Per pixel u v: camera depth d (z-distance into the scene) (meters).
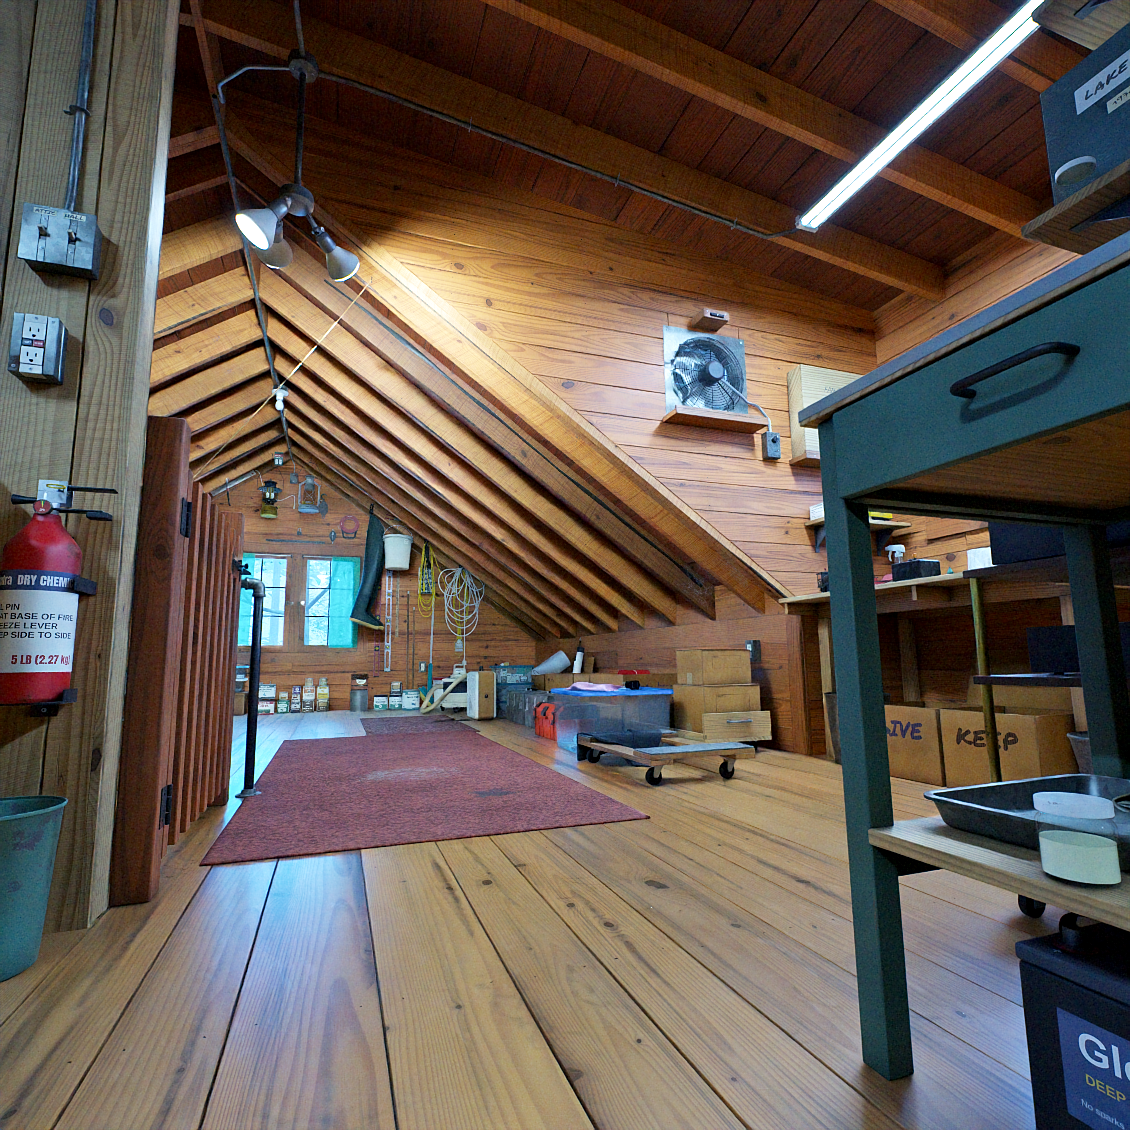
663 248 3.094
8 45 1.260
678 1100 0.660
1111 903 0.496
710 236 3.056
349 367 3.719
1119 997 0.544
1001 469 0.699
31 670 1.041
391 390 3.769
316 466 6.258
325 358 4.124
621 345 2.939
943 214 2.793
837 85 2.261
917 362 0.663
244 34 2.102
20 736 1.119
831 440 0.797
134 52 1.339
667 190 2.606
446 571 6.846
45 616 1.061
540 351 2.793
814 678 3.053
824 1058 0.727
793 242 2.815
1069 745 1.975
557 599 5.435
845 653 0.763
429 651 6.719
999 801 0.770
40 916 0.985
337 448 5.439
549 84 2.357
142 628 1.289
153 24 1.360
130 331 1.264
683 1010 0.830
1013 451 0.638
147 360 1.331
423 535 6.056
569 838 1.643
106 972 0.953
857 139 2.350
